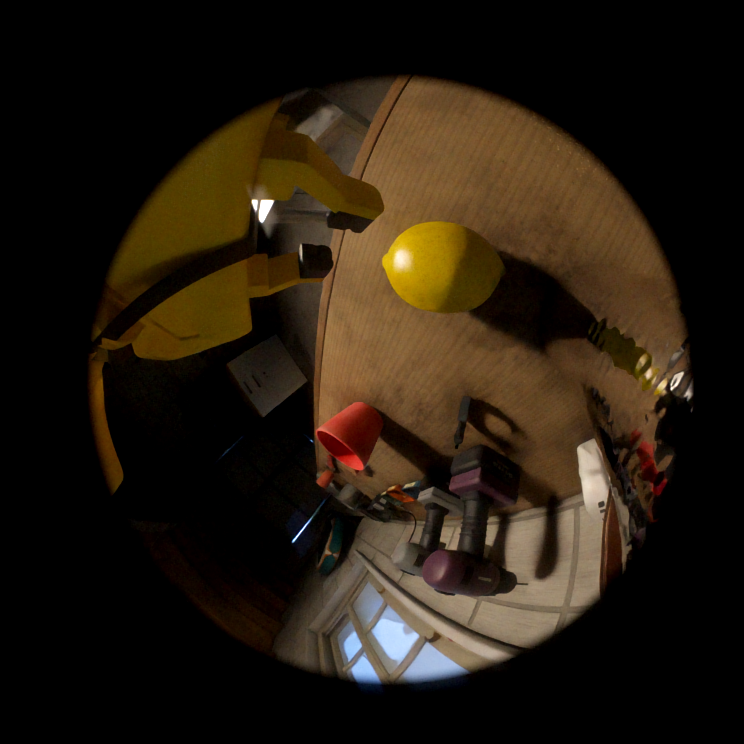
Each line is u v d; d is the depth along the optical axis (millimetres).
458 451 296
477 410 229
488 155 64
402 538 738
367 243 171
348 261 194
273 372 1936
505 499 205
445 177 96
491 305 152
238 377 1601
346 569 895
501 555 265
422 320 198
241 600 494
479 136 52
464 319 174
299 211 400
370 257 180
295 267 80
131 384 769
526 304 133
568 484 206
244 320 89
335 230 174
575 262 85
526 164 54
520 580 166
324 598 675
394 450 397
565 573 100
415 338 216
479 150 64
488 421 230
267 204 286
